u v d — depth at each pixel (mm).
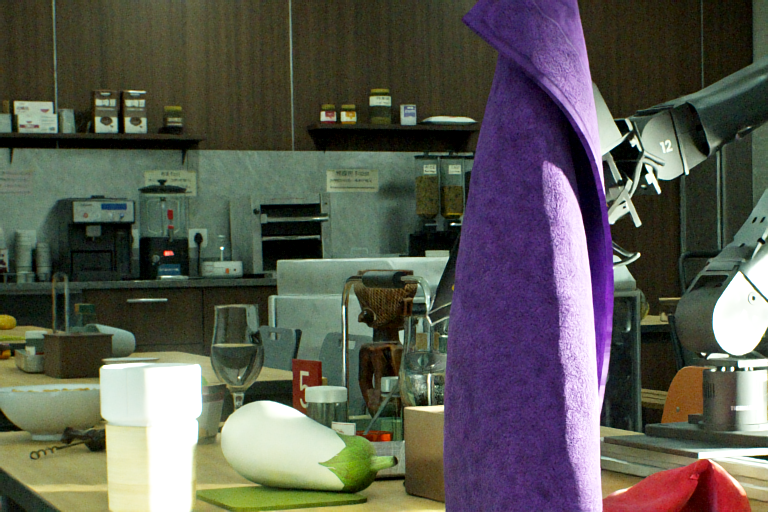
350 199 9272
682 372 2571
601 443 1909
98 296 8218
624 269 4954
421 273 4551
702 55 9997
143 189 8537
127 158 8846
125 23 8827
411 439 1715
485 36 1239
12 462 2066
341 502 1656
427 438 1684
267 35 9089
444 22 9434
